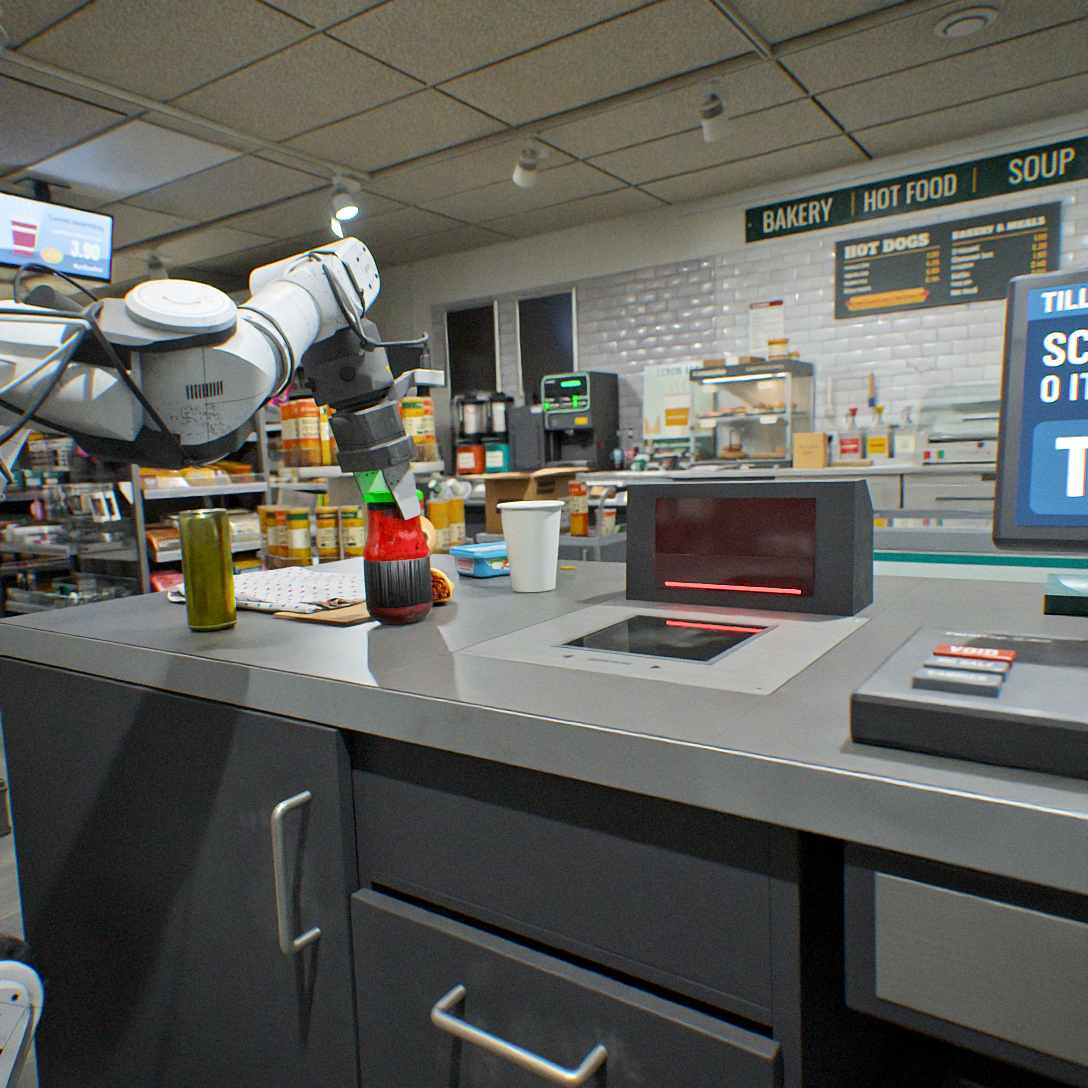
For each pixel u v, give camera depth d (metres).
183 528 0.940
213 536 0.943
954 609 0.909
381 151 4.303
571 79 3.561
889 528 2.376
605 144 4.332
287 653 0.830
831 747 0.518
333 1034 0.773
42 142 4.043
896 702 0.505
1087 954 0.430
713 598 0.980
